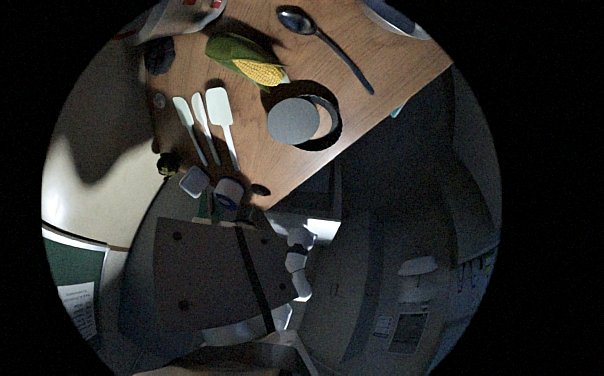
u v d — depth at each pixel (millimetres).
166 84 167
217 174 465
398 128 579
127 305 262
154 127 301
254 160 355
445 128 265
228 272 81
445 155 408
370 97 131
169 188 590
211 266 76
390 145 726
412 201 1038
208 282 67
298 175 357
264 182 430
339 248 1643
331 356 718
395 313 732
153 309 342
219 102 207
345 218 1845
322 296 1447
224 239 99
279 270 110
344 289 1228
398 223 1304
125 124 174
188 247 74
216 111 227
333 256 1671
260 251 113
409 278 827
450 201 394
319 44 87
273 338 59
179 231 77
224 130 274
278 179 397
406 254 1016
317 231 708
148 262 426
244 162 372
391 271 1112
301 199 1797
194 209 622
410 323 462
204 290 62
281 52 114
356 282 1141
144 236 456
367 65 87
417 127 466
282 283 98
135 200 374
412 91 74
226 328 56
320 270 1754
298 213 638
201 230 90
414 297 631
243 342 52
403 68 52
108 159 165
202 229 91
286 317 461
